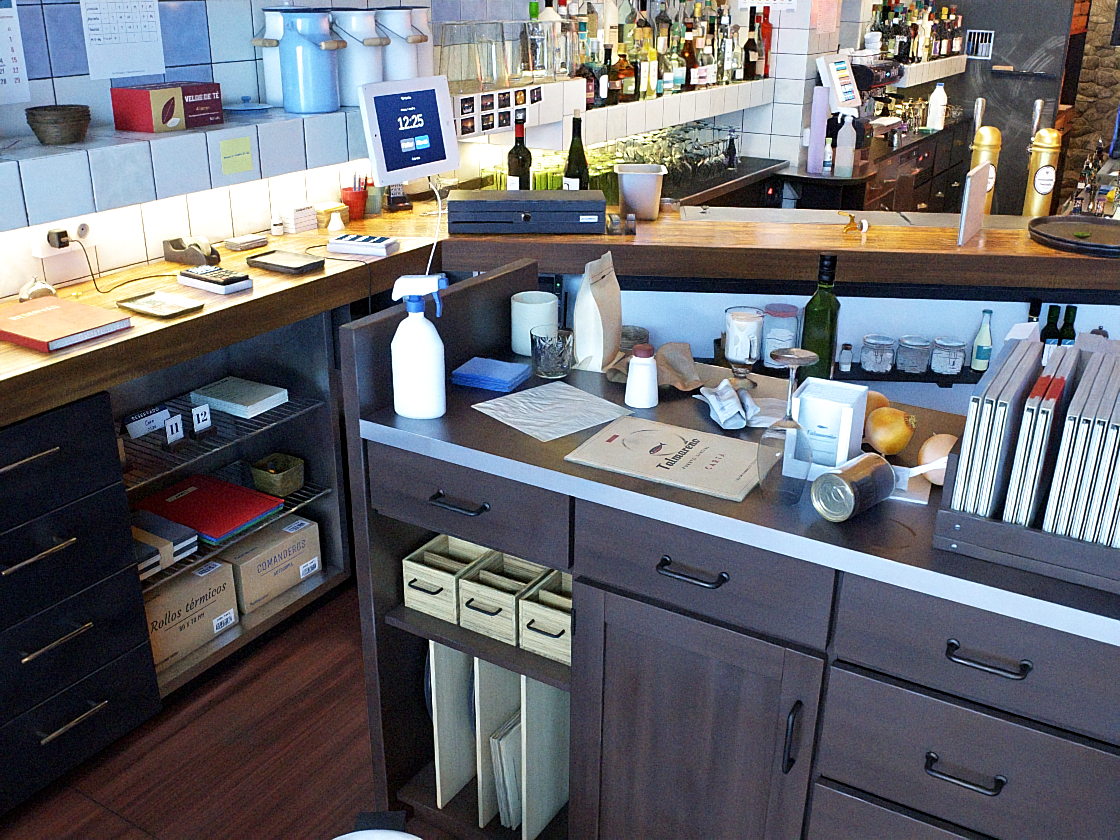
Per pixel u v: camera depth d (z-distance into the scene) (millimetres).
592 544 1726
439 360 1865
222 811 2340
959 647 1448
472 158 3906
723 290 3174
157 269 2738
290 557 2966
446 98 2874
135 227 2729
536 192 3208
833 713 1590
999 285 2998
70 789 2393
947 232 3224
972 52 7438
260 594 2895
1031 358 1536
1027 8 6944
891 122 5841
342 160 2687
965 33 7193
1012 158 7298
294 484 2956
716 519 1570
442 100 2860
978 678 1448
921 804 1560
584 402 1976
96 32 2352
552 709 2074
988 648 1426
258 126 2429
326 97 2626
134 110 2299
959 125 6992
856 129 5159
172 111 2319
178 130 2334
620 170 3397
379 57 2762
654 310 3219
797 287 3155
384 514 1988
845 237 3140
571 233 3150
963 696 1489
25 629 2161
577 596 1779
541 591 1988
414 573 2069
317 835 2279
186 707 2676
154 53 2493
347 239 2913
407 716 2227
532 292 2252
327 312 2803
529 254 3056
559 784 2177
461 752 2230
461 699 2185
